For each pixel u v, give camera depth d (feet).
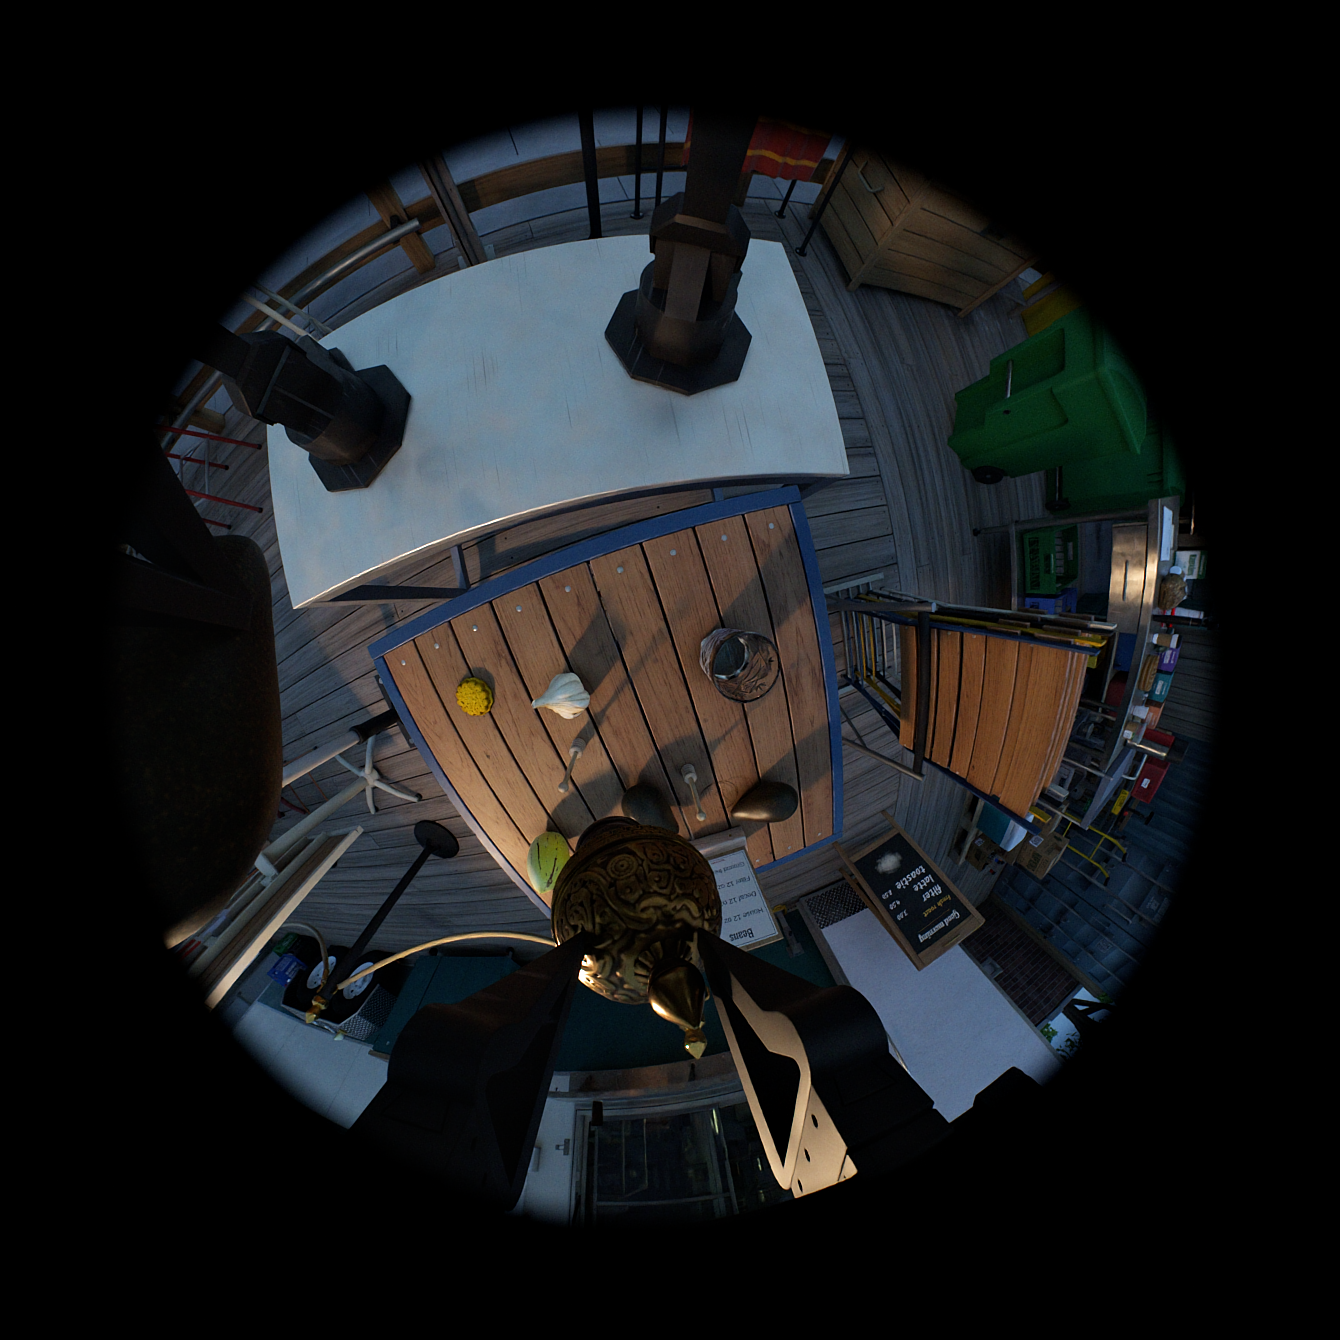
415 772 3.790
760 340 0.922
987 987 2.188
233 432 1.812
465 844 4.235
